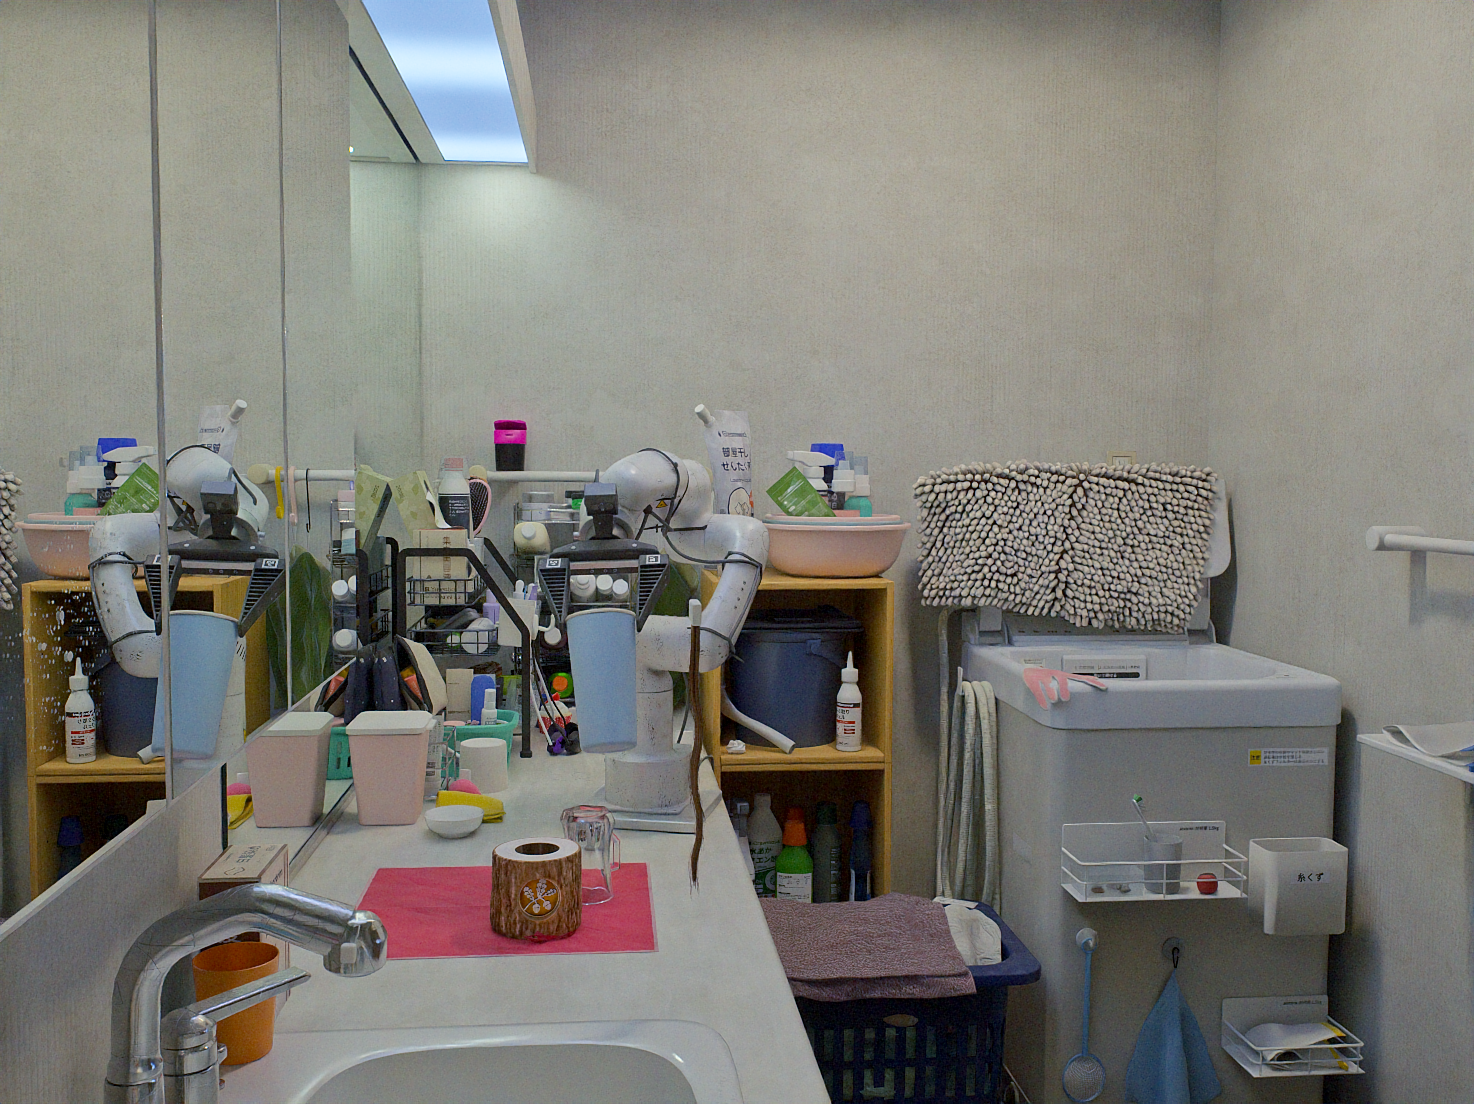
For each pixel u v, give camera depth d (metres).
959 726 2.722
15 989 0.882
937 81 2.879
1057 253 2.930
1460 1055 2.112
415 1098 1.168
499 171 2.801
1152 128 2.932
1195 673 2.815
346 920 0.883
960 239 2.907
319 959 1.400
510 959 1.403
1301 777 2.376
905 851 2.987
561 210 2.819
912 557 2.944
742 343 2.875
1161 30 2.919
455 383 2.822
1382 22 2.322
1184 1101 2.336
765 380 2.886
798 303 2.881
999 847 2.631
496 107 2.362
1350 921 2.423
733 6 2.826
